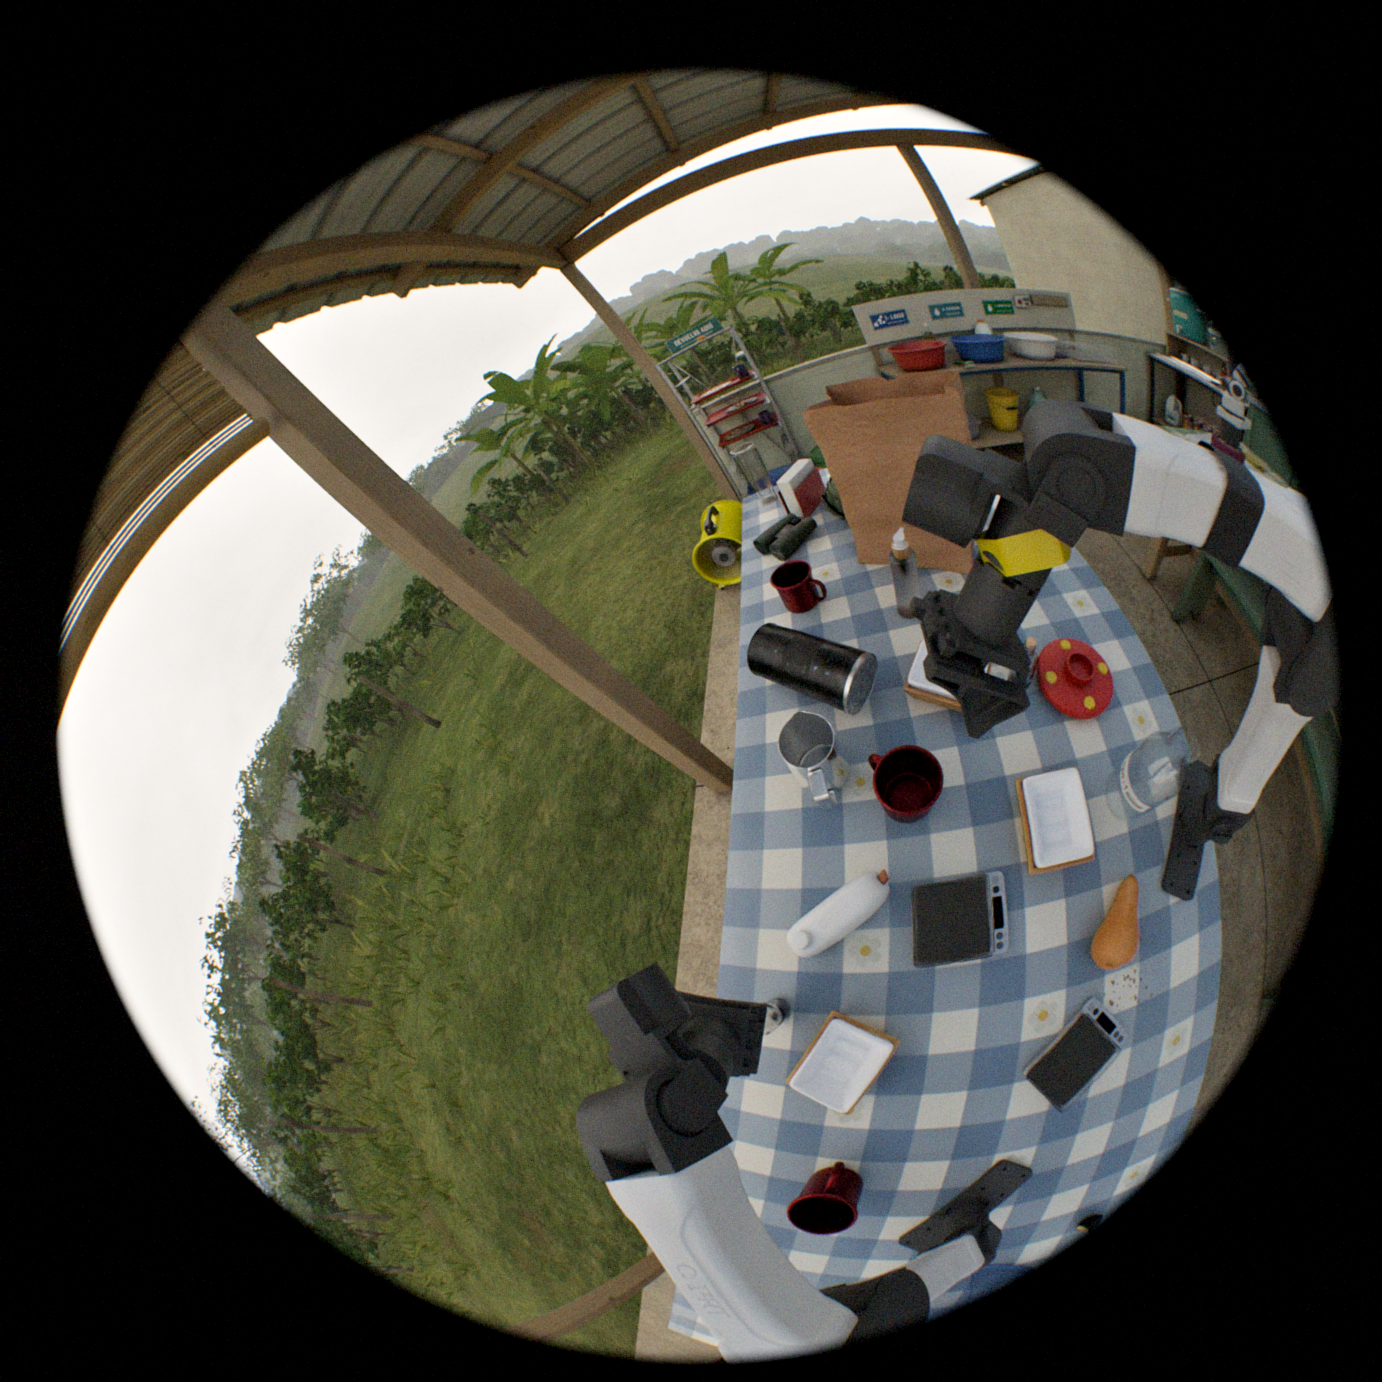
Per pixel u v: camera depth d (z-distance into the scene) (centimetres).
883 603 61.3
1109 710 29.8
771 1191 19.4
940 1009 27.6
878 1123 21.7
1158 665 61.2
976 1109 16.4
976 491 15.3
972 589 20.5
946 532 18.8
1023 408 125.0
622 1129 10.4
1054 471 9.3
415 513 46.5
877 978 34.0
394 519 42.9
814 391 169.6
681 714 182.0
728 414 167.7
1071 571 40.3
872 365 143.2
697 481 359.1
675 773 165.3
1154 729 23.6
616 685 92.6
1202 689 42.9
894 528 56.1
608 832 172.5
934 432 34.3
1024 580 16.5
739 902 49.0
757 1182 21.2
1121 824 23.5
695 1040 19.9
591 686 86.0
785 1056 33.3
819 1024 34.1
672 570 270.2
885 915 37.9
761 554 88.3
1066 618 38.8
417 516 46.9
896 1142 18.6
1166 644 59.4
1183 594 47.2
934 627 22.8
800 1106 27.8
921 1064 24.5
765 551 85.1
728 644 189.6
